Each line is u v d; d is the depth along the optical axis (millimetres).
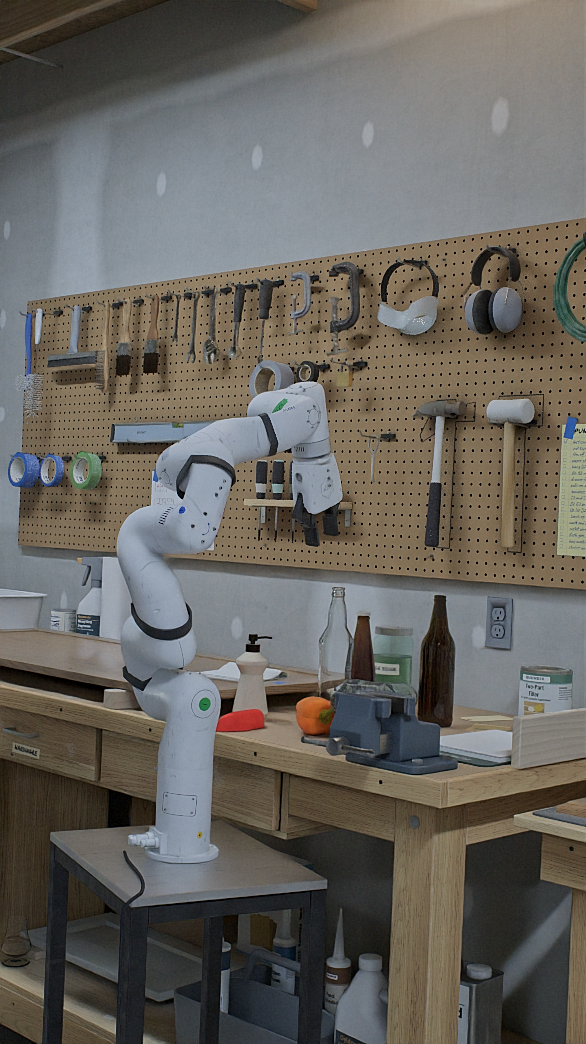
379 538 3259
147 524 2259
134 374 3957
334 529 2641
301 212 3512
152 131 3964
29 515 4328
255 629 3599
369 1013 2478
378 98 3329
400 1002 2299
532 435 2948
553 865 2228
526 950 2957
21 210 4449
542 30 2985
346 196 3399
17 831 3532
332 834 3379
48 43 4330
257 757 2493
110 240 4098
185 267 3842
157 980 3085
